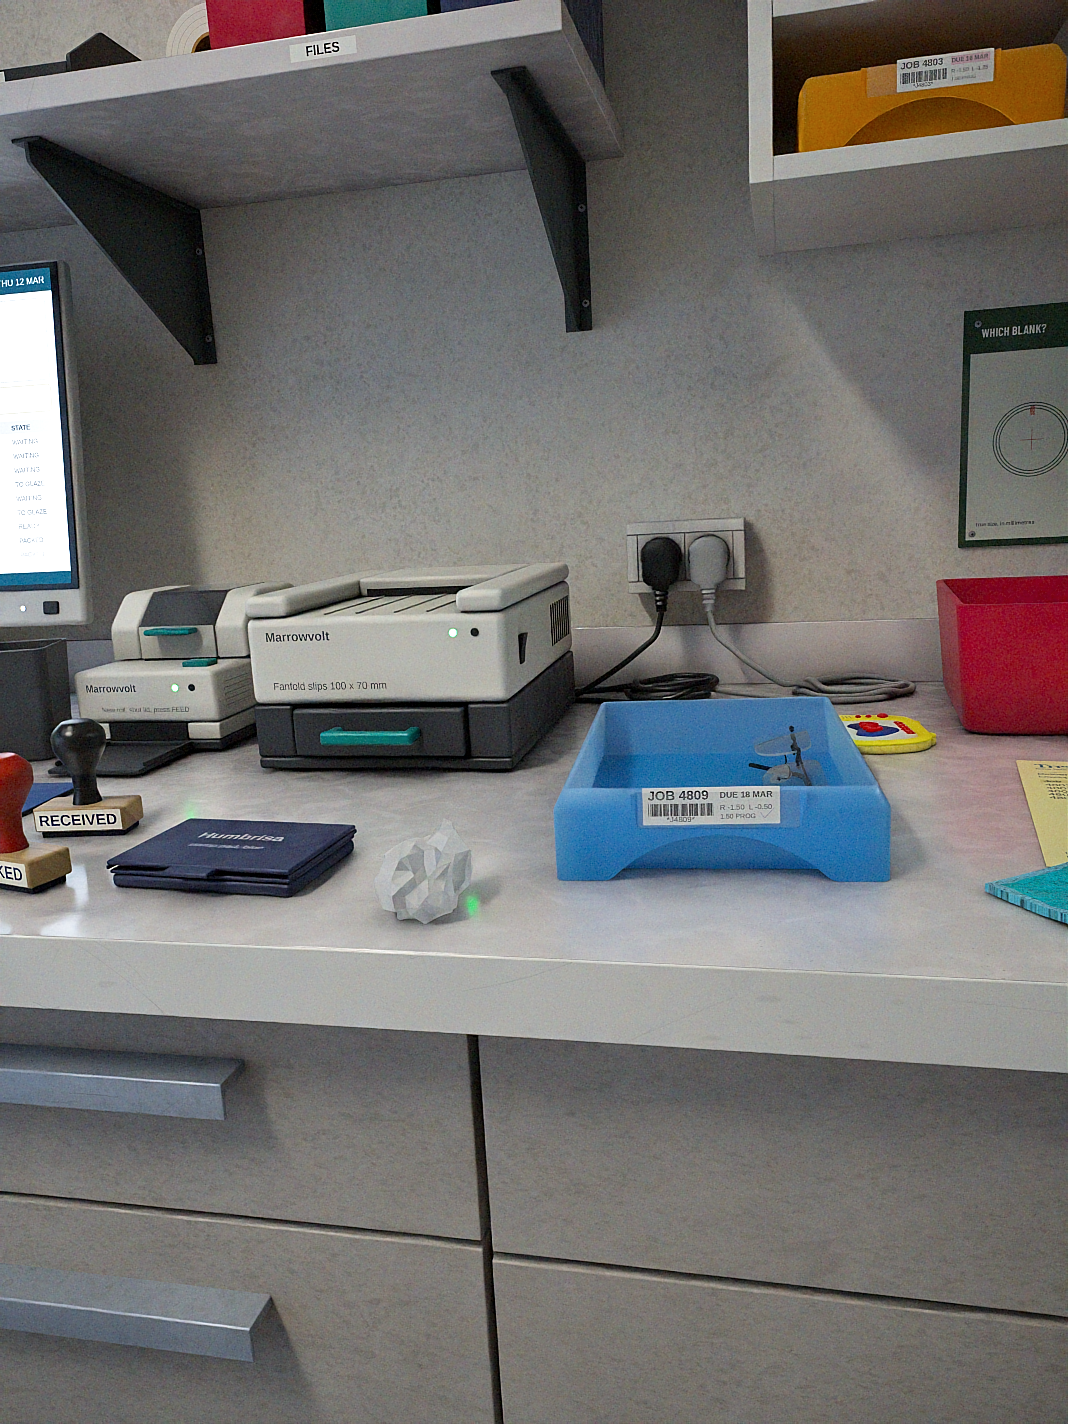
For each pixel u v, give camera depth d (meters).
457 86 0.812
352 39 0.754
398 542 1.137
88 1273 0.618
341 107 0.843
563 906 0.529
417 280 1.077
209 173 0.990
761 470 1.042
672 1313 0.539
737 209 0.999
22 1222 0.622
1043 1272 0.492
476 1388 0.575
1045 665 0.788
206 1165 0.585
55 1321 0.598
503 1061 0.532
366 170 1.006
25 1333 0.639
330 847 0.598
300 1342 0.595
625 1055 0.516
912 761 0.755
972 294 0.971
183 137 0.892
